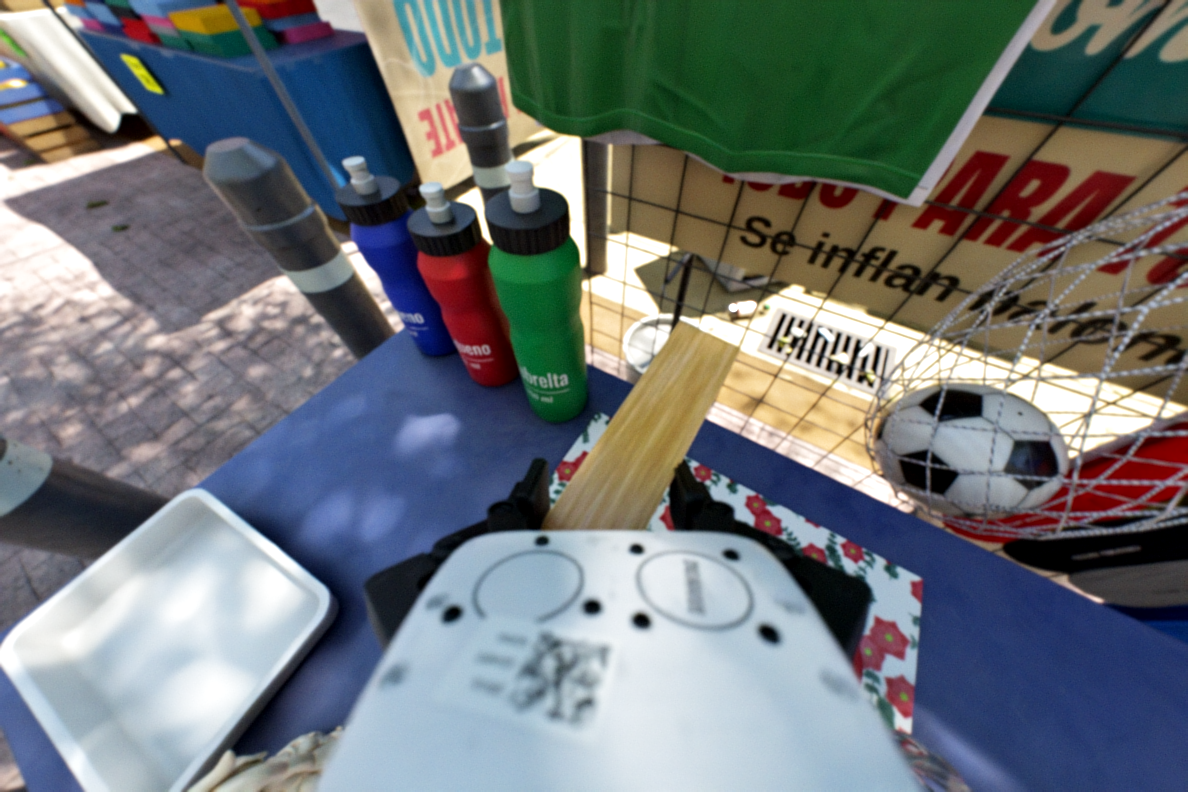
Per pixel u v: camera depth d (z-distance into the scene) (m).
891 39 0.281
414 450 0.401
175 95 2.013
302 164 1.791
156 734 0.264
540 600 0.082
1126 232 0.408
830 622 0.095
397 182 0.349
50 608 0.286
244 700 0.250
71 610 0.296
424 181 2.101
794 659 0.069
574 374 0.358
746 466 0.383
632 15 0.356
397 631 0.095
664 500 0.360
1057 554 0.634
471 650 0.071
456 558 0.102
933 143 0.310
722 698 0.060
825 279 0.617
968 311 0.540
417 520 0.356
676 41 0.346
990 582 0.314
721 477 0.373
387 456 0.398
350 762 0.055
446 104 2.029
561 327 0.302
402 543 0.343
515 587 0.087
